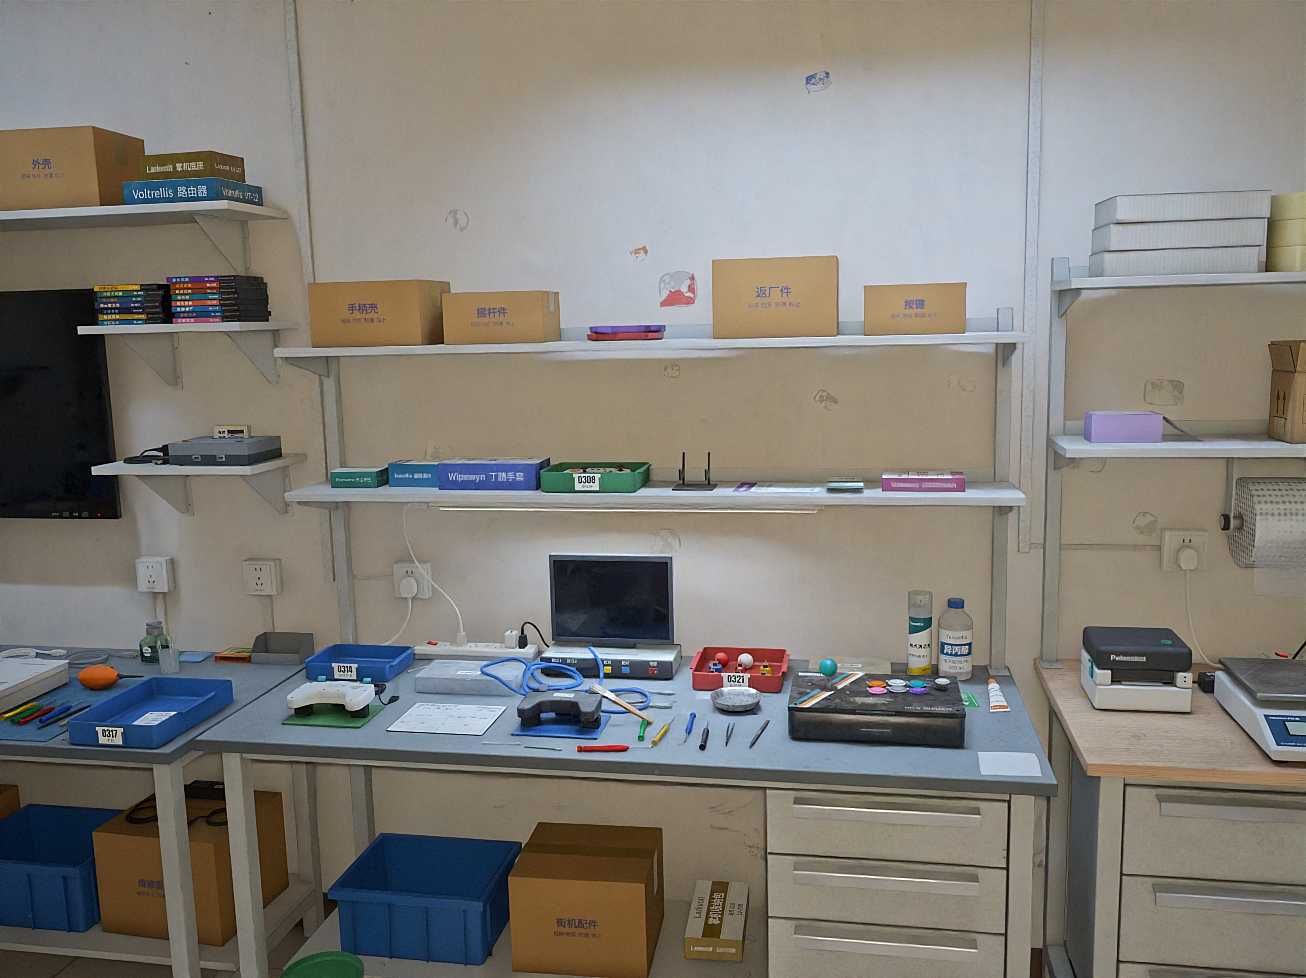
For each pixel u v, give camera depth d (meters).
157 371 2.662
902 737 2.007
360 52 2.534
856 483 2.303
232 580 2.797
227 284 2.447
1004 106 2.298
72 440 2.724
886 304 2.188
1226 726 2.015
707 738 2.072
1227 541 2.266
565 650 2.498
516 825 2.752
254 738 2.129
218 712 2.367
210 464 2.486
